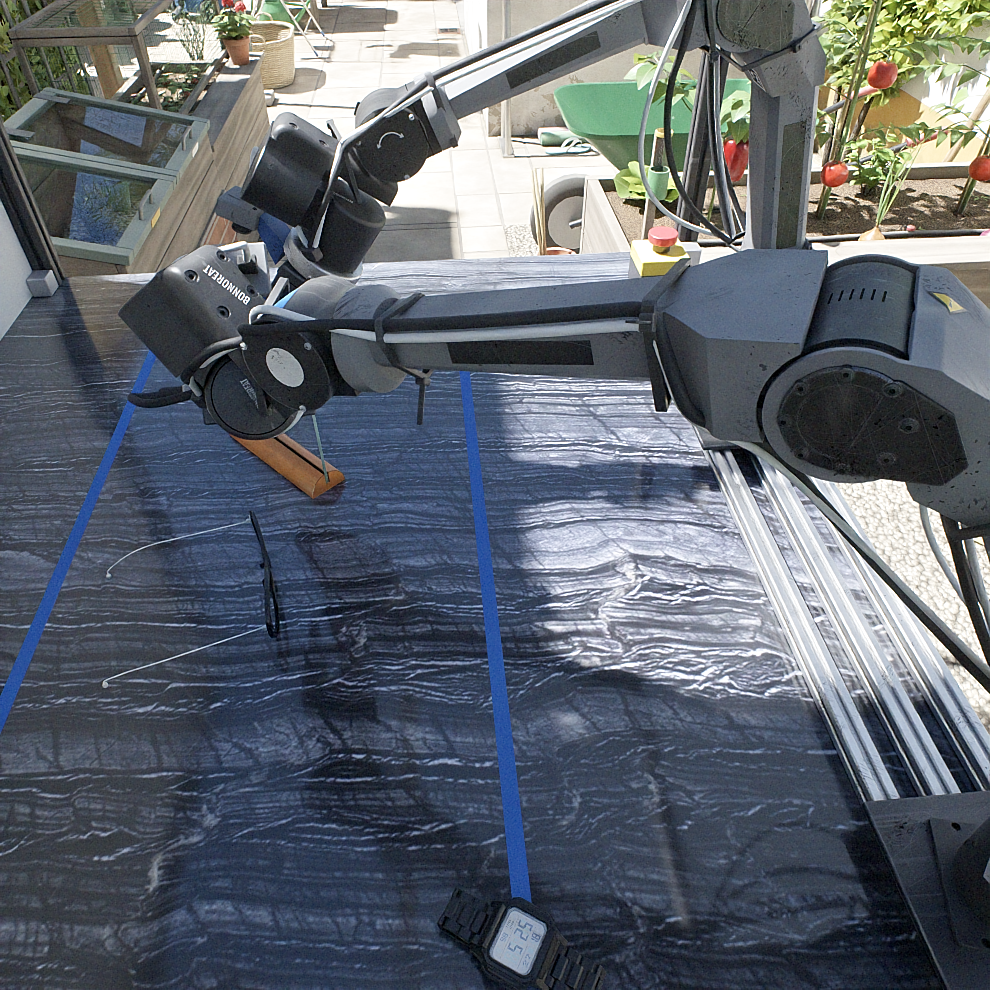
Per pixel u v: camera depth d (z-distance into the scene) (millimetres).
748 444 325
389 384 405
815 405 280
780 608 665
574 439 850
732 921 491
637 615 671
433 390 920
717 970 470
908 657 627
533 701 609
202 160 2390
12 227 1053
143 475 810
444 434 858
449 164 3902
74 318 1049
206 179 2420
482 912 483
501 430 863
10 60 2424
